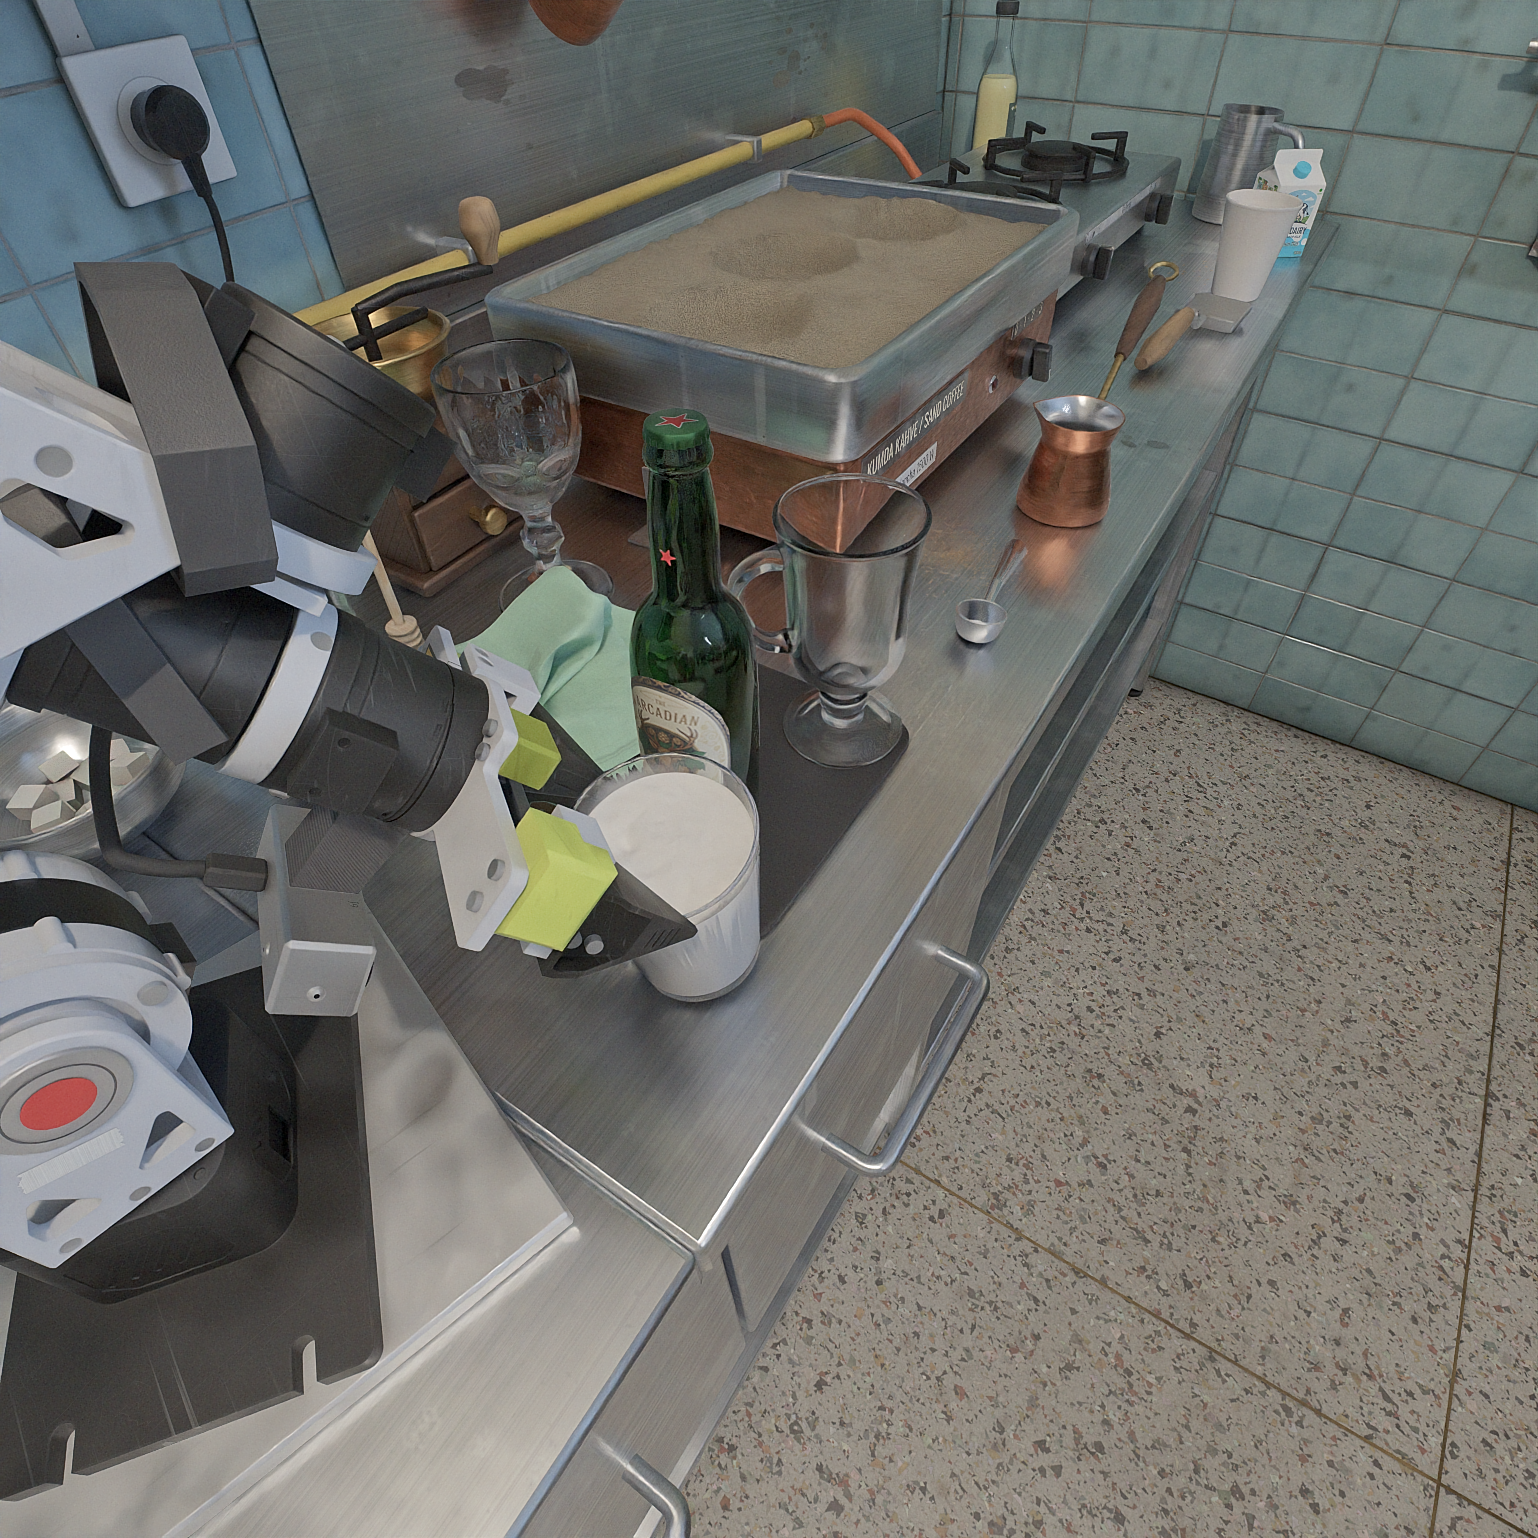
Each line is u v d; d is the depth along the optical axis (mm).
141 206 569
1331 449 1410
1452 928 1428
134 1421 276
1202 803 1633
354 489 221
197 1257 300
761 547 657
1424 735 1620
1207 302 951
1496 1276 1075
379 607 621
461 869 242
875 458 582
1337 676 1646
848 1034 401
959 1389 1022
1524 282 1143
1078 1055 1305
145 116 522
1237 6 1129
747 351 532
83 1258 274
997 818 586
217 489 182
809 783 485
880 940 421
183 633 212
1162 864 1540
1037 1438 986
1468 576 1411
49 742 494
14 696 203
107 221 556
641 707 379
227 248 594
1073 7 1228
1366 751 1708
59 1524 264
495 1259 318
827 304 610
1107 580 615
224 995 386
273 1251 312
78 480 165
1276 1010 1341
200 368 181
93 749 264
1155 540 680
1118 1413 999
